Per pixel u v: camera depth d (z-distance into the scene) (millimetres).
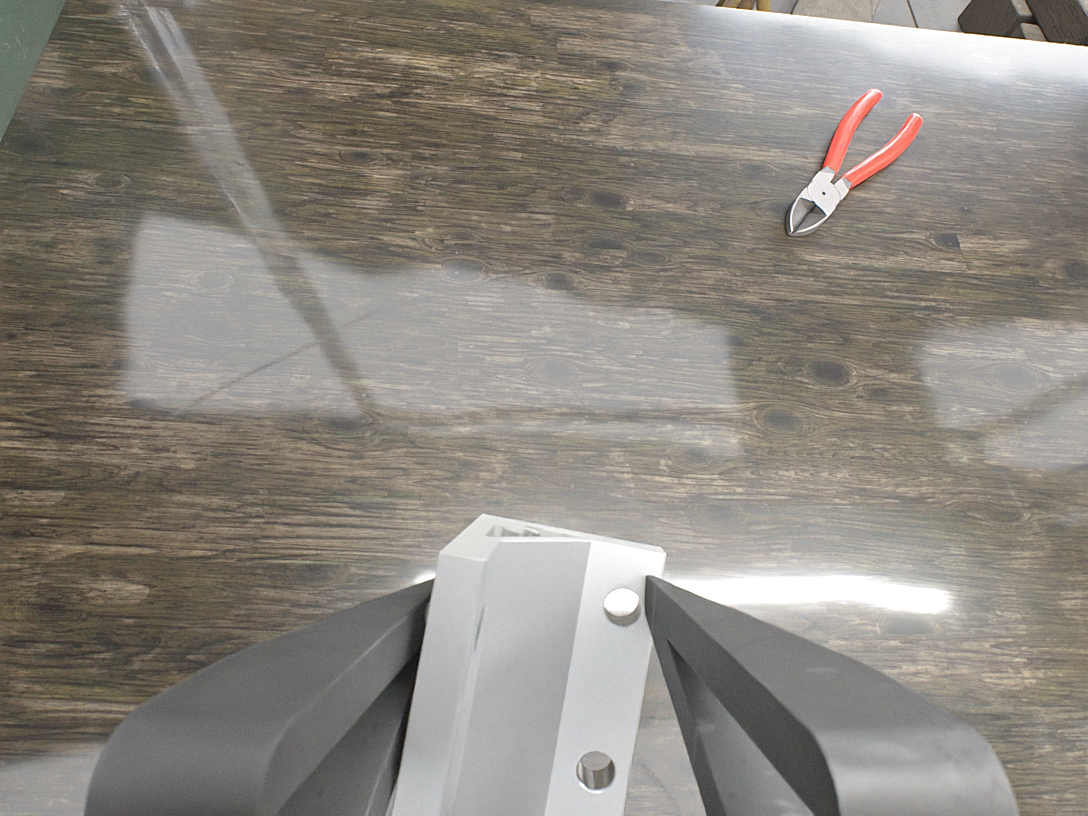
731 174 384
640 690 138
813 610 282
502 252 342
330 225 336
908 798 60
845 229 376
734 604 279
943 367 344
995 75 452
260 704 70
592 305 334
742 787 94
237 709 68
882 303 357
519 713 129
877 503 307
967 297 366
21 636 243
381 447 290
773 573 287
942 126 424
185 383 292
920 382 338
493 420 302
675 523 291
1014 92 447
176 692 71
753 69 425
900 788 60
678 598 117
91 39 369
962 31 1740
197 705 69
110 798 61
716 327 338
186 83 364
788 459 311
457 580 102
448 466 290
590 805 137
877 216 384
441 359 312
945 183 402
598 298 337
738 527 294
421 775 101
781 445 314
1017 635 288
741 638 94
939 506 310
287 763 66
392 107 375
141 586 255
